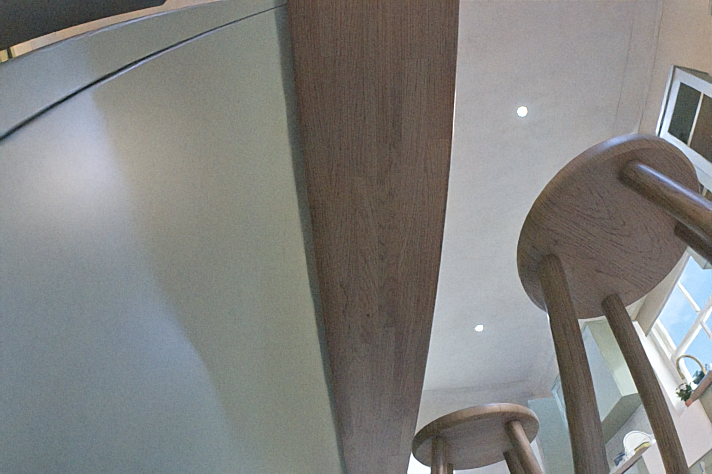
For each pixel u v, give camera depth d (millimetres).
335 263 810
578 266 488
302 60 575
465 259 3411
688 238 424
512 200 3052
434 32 547
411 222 751
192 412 195
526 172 2901
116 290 138
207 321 230
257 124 366
